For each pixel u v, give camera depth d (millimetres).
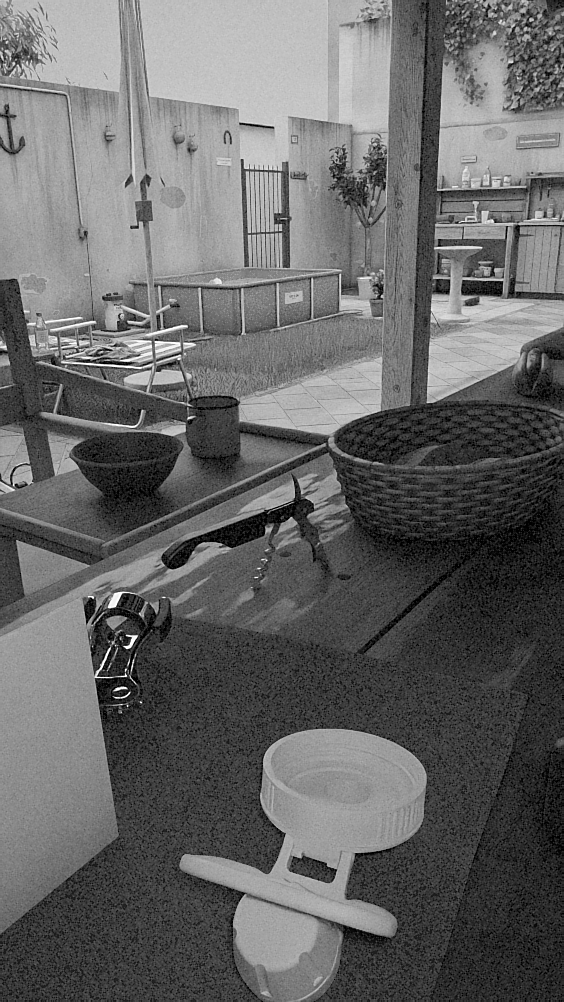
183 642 501
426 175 2874
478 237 9151
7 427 4061
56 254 6803
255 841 340
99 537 726
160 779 380
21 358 1213
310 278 7656
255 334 6853
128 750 401
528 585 568
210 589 573
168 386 4789
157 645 498
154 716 428
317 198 9890
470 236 9202
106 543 678
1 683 279
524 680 455
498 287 9749
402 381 3151
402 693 444
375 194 10316
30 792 298
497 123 9149
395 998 272
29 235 6543
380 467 603
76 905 310
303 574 593
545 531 662
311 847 299
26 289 6621
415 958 286
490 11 8741
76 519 770
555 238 8725
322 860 299
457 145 9499
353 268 10845
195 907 310
